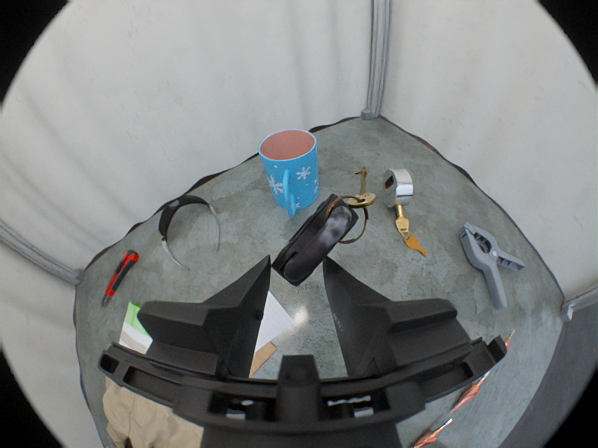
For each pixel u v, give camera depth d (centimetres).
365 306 6.2
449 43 21.8
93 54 9.8
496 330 19.2
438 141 42.1
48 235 20.5
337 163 42.8
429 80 32.9
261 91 36.9
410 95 40.4
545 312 16.5
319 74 39.3
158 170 34.6
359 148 45.4
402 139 47.0
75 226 26.7
